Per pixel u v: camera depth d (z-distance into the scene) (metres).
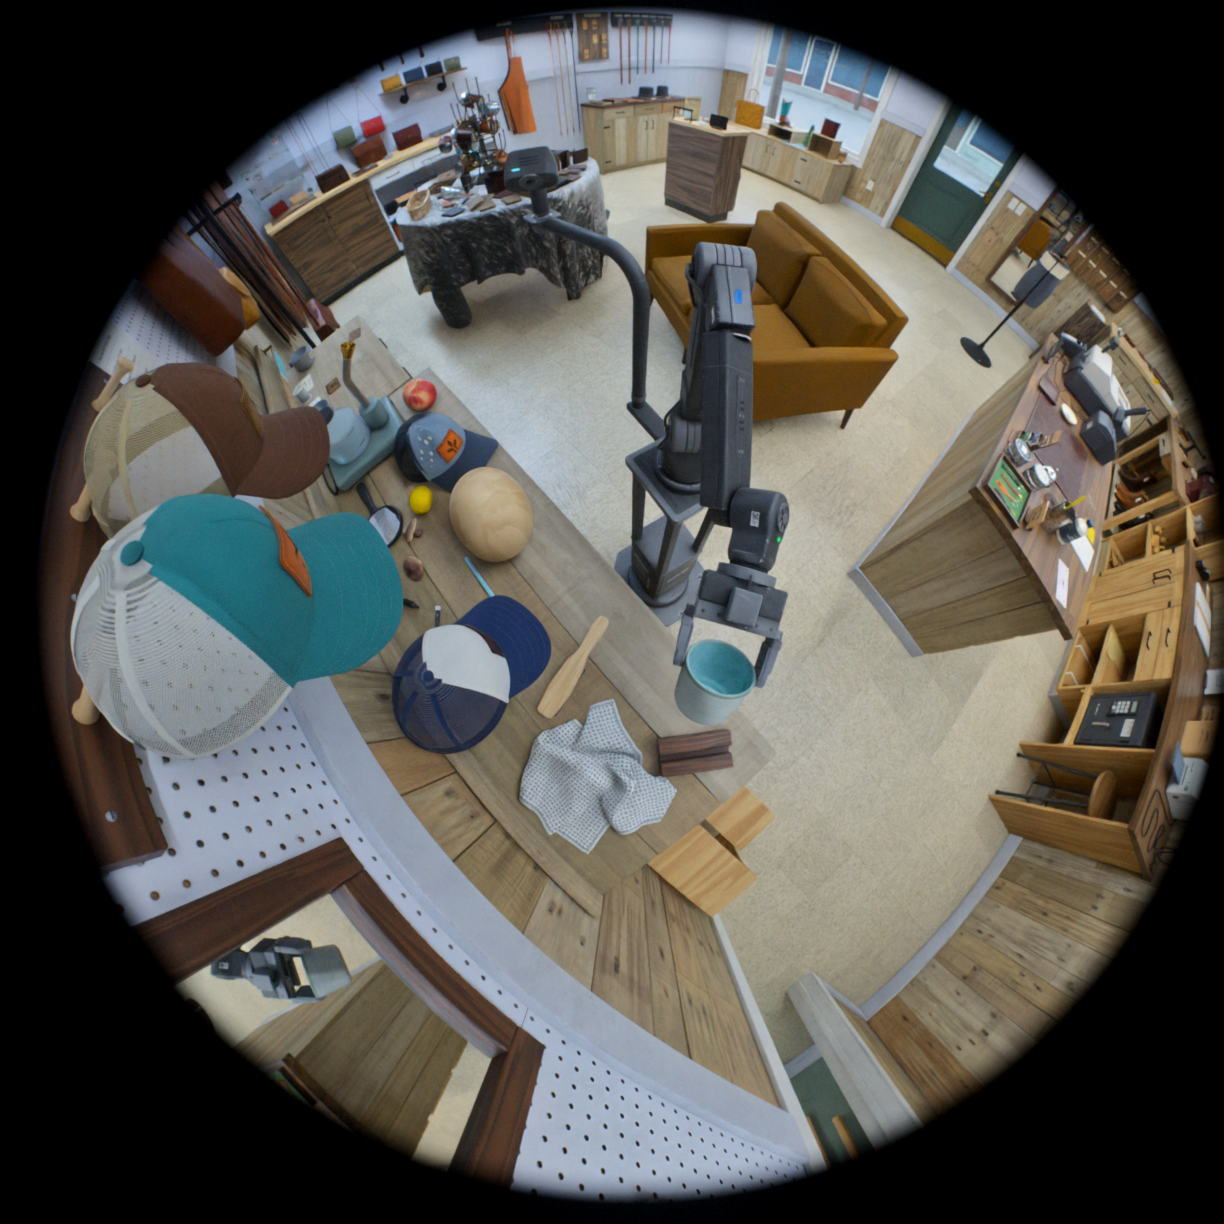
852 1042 0.785
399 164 1.563
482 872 0.453
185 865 0.123
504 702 0.549
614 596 0.766
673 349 2.004
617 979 0.446
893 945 1.299
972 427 1.603
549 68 1.492
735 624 0.408
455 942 0.297
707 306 0.379
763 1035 0.501
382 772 0.414
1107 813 0.852
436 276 1.586
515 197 1.220
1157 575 1.061
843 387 1.491
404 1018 0.169
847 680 1.618
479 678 0.478
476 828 0.541
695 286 0.370
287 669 0.195
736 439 0.419
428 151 1.600
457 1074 0.151
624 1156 0.147
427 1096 0.119
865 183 2.376
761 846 1.462
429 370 0.901
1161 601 0.976
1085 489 0.858
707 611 0.428
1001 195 1.465
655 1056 0.297
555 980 0.335
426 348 2.038
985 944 1.002
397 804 0.393
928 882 1.376
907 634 1.571
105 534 0.158
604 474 1.812
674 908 0.919
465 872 0.422
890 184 2.192
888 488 1.832
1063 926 0.740
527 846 0.598
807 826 1.478
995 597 0.994
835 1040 0.834
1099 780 0.894
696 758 0.671
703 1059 0.356
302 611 0.211
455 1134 0.103
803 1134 0.243
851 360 1.298
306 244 1.632
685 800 0.685
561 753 0.667
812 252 1.286
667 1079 0.264
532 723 0.714
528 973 0.316
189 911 0.098
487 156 1.282
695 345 0.475
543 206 0.482
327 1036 0.113
